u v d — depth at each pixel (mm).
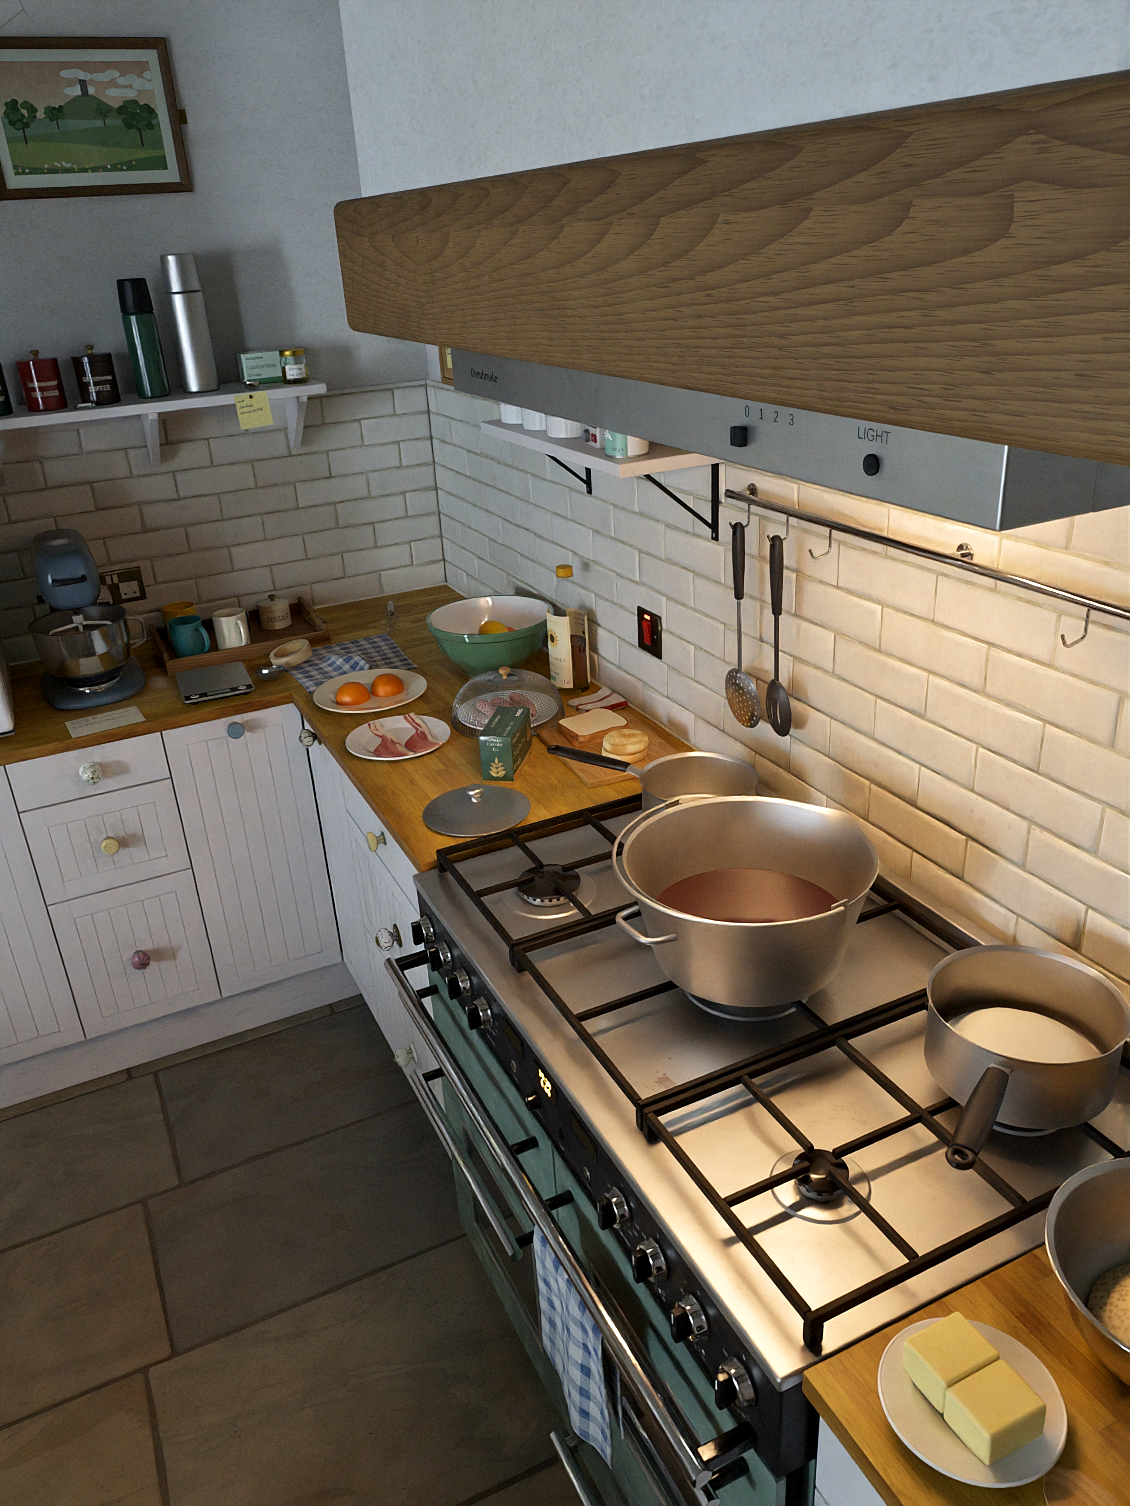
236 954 2756
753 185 732
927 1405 941
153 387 2599
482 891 1679
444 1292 2155
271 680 2624
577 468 2326
